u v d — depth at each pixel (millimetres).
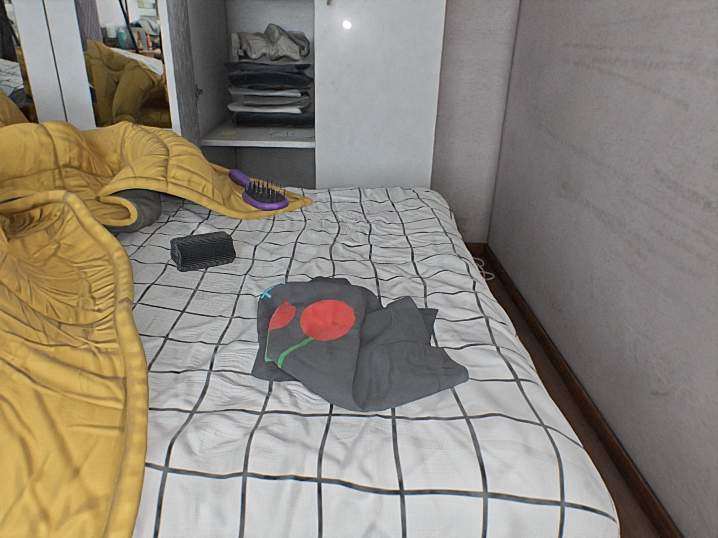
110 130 1148
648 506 1111
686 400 1012
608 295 1311
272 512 425
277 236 937
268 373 552
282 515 423
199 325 648
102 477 423
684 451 1016
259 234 943
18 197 813
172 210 1037
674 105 1061
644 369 1152
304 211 1064
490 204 2336
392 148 1614
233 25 1996
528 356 630
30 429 443
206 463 451
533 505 429
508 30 2042
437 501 431
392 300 718
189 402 512
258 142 1640
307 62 2056
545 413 510
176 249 772
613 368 1283
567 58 1570
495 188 2285
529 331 1804
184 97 1323
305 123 1840
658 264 1107
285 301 629
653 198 1128
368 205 1098
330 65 1511
